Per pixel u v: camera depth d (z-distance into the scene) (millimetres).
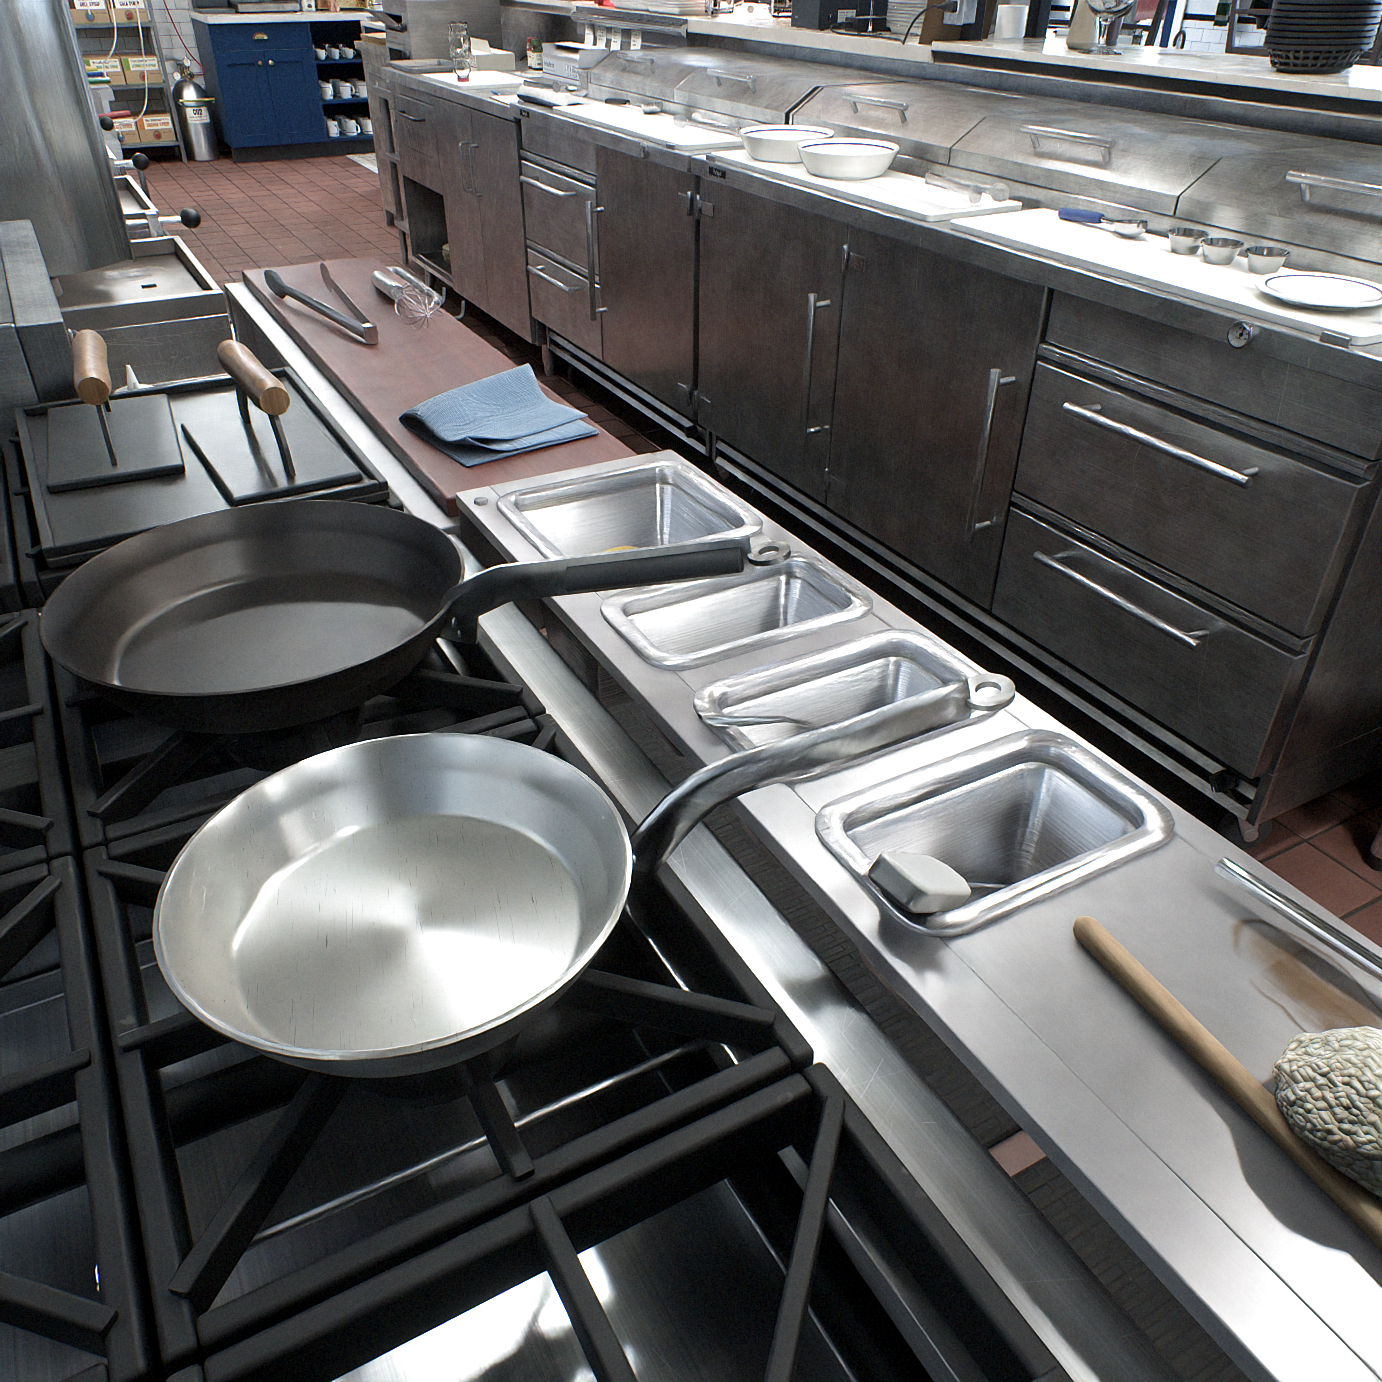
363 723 794
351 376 1221
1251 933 523
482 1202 426
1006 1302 395
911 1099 490
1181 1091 451
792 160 2534
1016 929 525
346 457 978
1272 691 1711
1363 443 1497
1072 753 631
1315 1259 394
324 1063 434
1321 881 1954
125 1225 419
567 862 567
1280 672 1690
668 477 974
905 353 2247
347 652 739
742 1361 638
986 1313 393
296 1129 449
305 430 1031
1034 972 503
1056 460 1970
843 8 3273
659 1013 508
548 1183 436
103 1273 403
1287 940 519
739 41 3744
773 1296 668
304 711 655
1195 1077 457
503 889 554
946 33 2898
